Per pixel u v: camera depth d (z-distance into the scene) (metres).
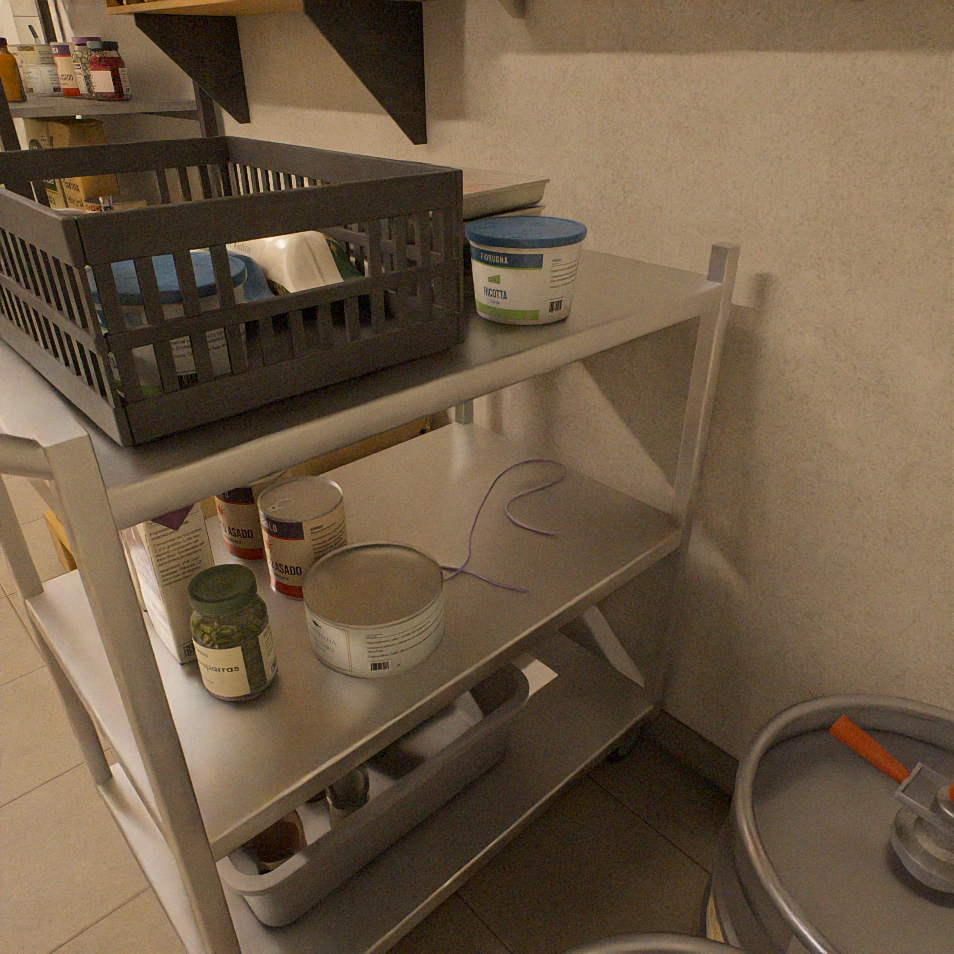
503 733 1.049
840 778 0.841
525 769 1.081
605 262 0.935
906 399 0.815
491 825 1.003
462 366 0.623
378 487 1.119
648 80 0.910
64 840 1.158
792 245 0.849
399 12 1.115
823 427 0.896
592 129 0.993
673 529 1.018
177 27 1.460
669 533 1.009
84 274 0.426
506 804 1.031
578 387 1.173
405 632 0.758
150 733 0.529
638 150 0.953
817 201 0.813
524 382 1.263
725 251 0.832
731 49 0.825
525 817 1.015
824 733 0.911
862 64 0.737
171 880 0.937
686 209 0.932
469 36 1.095
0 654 1.520
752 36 0.805
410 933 1.034
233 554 0.956
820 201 0.811
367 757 0.718
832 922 0.704
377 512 1.058
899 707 0.877
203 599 0.688
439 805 1.015
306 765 0.680
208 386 0.504
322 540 0.853
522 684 1.038
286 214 0.496
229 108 1.583
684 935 0.646
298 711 0.737
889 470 0.855
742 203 0.876
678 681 1.233
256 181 0.820
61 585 0.913
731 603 1.094
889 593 0.906
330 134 1.430
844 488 0.903
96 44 1.626
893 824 0.743
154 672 0.512
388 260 0.687
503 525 1.028
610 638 1.325
